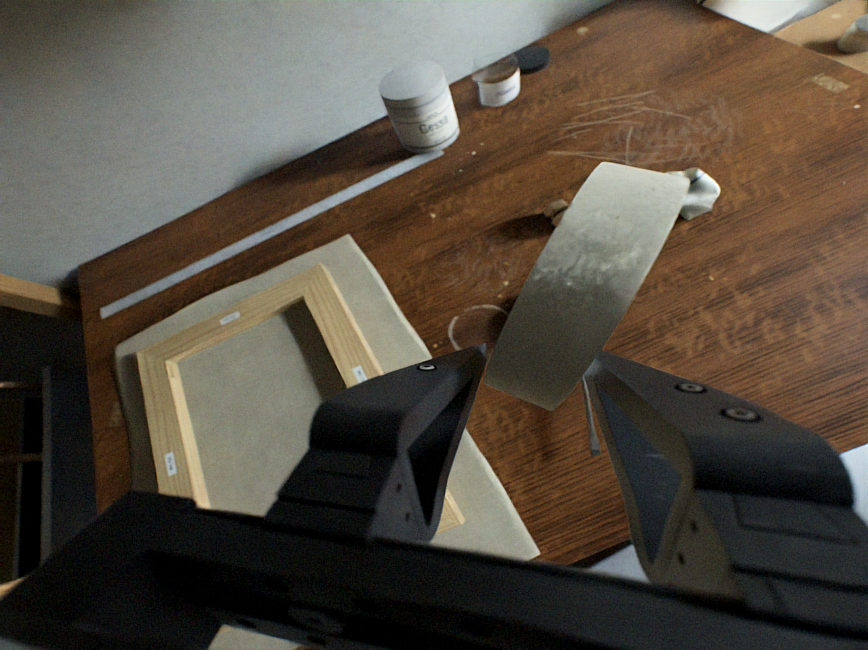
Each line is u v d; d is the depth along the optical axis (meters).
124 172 0.571
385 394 0.085
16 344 0.807
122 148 0.540
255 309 0.501
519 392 0.124
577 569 0.054
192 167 0.606
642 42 0.560
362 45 0.544
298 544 0.059
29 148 0.499
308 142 0.649
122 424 0.498
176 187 0.626
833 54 0.759
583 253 0.095
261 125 0.589
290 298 0.494
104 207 0.608
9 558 0.677
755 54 0.503
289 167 0.632
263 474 0.424
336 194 0.578
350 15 0.505
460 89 0.612
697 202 0.423
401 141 0.573
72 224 0.613
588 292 0.094
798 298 0.372
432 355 0.436
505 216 0.491
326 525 0.060
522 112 0.559
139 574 0.060
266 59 0.512
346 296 0.496
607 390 0.104
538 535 0.342
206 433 0.462
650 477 0.090
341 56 0.545
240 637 0.365
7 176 0.519
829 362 0.345
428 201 0.531
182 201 0.653
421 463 0.102
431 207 0.525
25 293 0.628
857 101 0.443
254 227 0.592
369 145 0.608
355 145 0.616
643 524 0.084
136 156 0.557
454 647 0.062
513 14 0.592
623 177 0.106
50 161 0.521
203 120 0.549
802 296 0.372
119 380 0.528
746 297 0.383
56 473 0.663
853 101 0.444
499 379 0.122
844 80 0.458
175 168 0.596
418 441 0.108
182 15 0.441
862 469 0.427
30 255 0.635
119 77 0.469
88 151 0.528
